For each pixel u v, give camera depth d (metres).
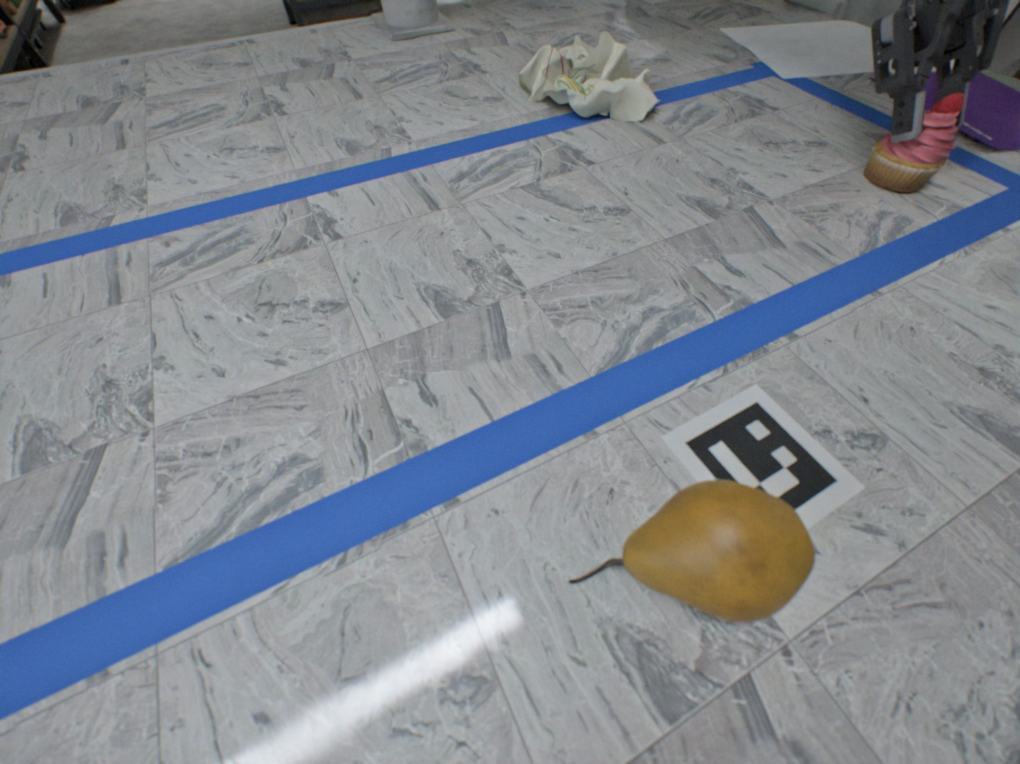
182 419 0.283
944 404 0.288
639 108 0.521
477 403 0.289
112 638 0.211
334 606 0.219
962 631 0.212
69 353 0.316
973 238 0.389
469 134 0.505
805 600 0.220
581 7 0.775
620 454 0.267
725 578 0.179
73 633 0.213
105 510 0.248
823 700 0.196
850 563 0.230
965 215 0.409
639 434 0.275
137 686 0.200
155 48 2.556
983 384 0.297
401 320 0.334
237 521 0.244
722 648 0.208
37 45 2.527
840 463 0.263
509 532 0.240
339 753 0.186
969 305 0.340
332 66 0.623
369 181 0.447
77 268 0.370
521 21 0.733
